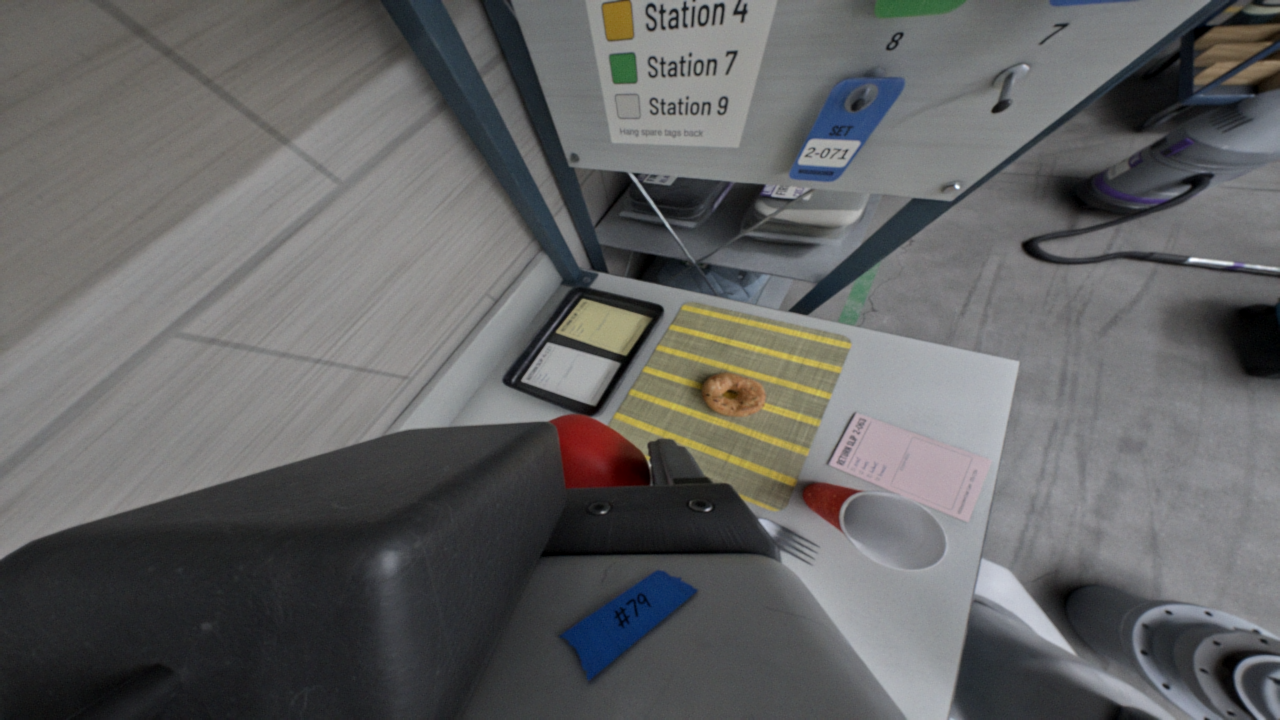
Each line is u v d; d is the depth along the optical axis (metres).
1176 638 0.680
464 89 0.231
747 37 0.204
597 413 0.403
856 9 0.176
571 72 0.268
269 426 0.271
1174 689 0.659
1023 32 0.163
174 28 0.149
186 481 0.240
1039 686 0.302
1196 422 0.955
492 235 0.384
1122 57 0.160
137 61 0.145
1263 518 0.844
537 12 0.233
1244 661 0.611
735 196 0.541
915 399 0.368
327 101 0.205
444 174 0.296
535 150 0.377
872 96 0.198
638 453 0.115
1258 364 0.988
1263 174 1.243
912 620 0.289
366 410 0.350
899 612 0.293
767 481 0.359
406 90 0.239
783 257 0.467
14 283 0.146
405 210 0.281
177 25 0.149
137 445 0.207
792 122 0.244
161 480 0.227
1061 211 1.335
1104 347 1.087
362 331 0.302
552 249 0.443
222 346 0.219
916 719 0.263
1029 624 0.402
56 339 0.162
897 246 0.329
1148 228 1.235
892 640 0.286
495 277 0.426
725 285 0.721
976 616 0.379
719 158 0.297
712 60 0.223
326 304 0.263
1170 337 1.063
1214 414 0.955
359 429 0.355
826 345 0.415
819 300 0.477
